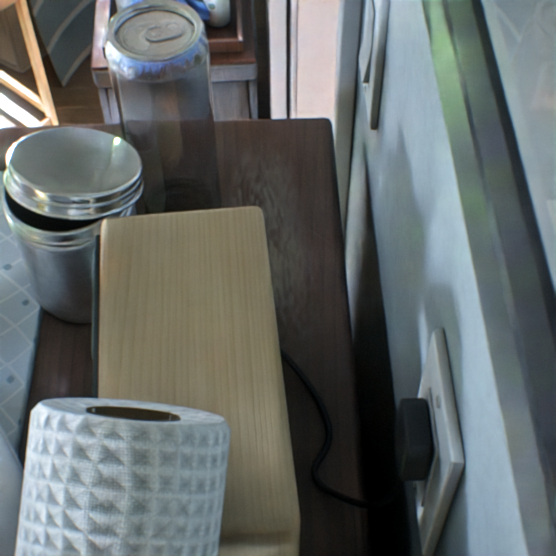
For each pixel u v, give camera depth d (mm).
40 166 597
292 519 461
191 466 381
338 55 801
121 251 560
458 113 291
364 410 848
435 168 462
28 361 649
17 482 491
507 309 245
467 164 279
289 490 469
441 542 476
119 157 619
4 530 510
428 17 323
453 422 421
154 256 557
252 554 482
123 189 594
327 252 704
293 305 676
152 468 373
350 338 662
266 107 2671
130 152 626
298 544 485
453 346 431
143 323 529
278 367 513
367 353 808
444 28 313
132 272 550
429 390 458
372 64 657
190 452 381
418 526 550
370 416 799
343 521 579
